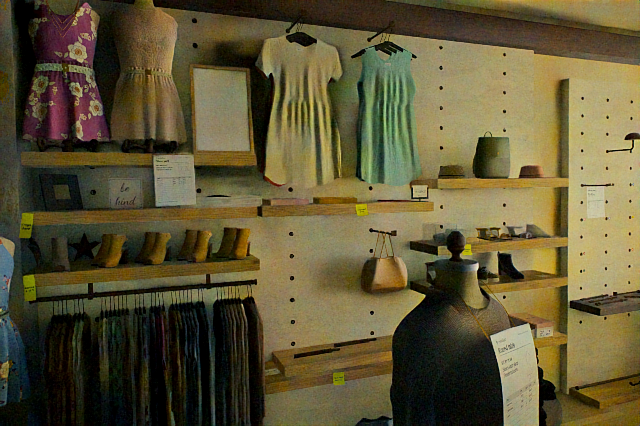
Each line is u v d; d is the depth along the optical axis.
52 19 2.416
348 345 3.326
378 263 3.228
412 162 3.245
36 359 2.733
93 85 2.580
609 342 4.388
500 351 0.974
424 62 3.588
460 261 1.110
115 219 2.525
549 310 4.222
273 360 3.199
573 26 4.206
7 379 2.204
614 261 4.374
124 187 2.606
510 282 3.501
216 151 2.748
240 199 2.772
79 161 2.455
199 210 2.678
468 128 3.750
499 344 0.981
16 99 2.463
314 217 3.318
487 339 1.049
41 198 2.723
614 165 4.332
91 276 2.457
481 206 3.821
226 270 2.704
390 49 3.228
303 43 3.079
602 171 4.281
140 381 2.365
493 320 1.098
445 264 1.088
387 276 3.258
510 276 3.662
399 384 1.005
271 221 3.209
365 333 3.491
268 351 3.233
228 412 2.571
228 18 3.061
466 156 3.753
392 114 3.188
